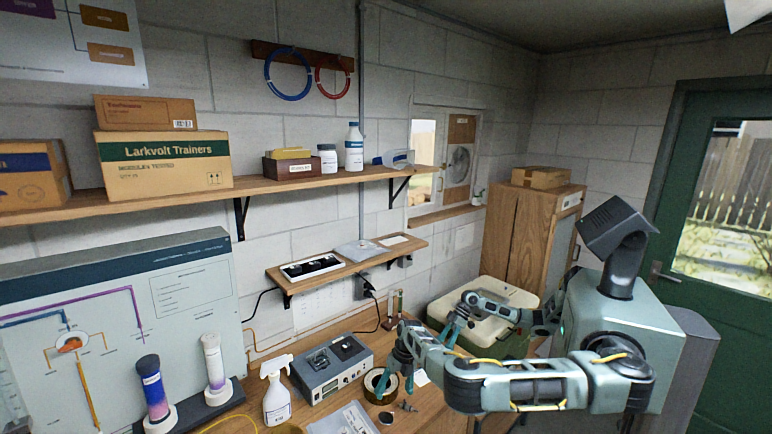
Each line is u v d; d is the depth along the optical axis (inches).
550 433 73.72
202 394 35.82
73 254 28.67
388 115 51.16
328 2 40.39
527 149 86.70
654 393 27.86
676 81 61.87
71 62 26.69
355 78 45.53
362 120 47.37
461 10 53.72
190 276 32.76
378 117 49.90
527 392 24.16
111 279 28.43
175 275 31.81
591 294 32.18
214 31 32.99
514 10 53.14
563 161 80.40
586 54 72.90
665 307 32.36
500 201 75.46
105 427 30.70
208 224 36.78
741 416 63.17
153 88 30.73
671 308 32.21
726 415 64.85
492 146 74.34
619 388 23.53
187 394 35.29
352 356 45.30
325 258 43.99
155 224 33.32
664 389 27.45
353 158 42.00
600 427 75.49
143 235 32.84
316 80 40.22
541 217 68.59
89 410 29.52
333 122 44.74
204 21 32.23
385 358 49.28
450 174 72.64
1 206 21.33
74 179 28.47
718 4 48.60
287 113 40.06
